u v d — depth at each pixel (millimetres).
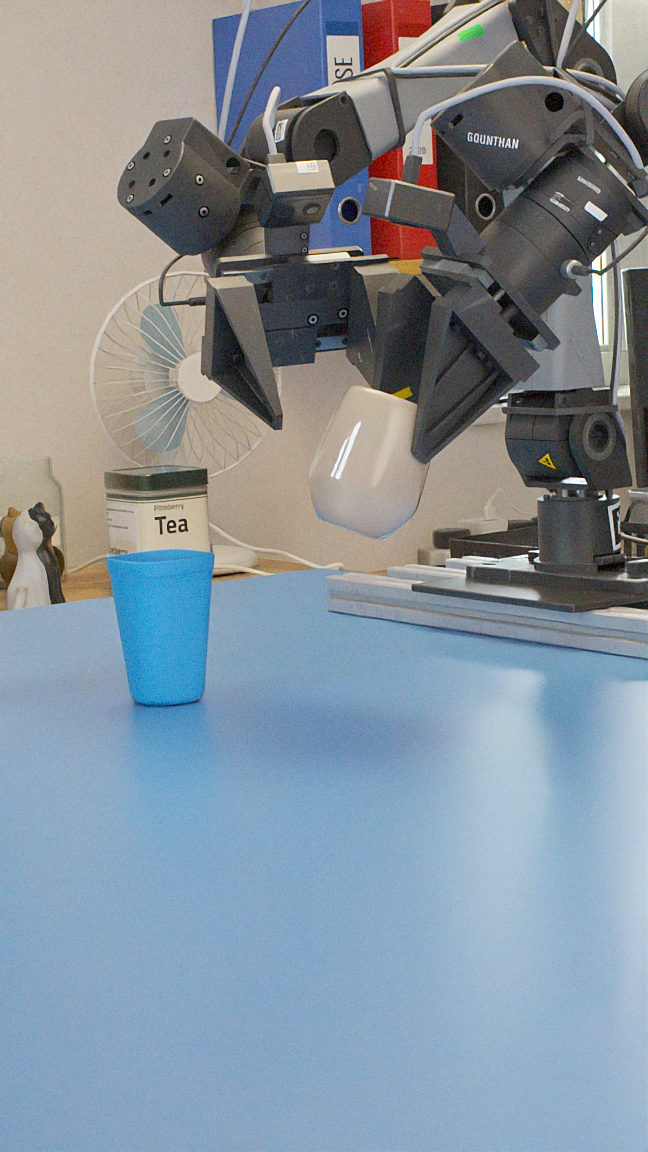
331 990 966
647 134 1458
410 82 1681
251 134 1659
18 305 2932
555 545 1845
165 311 3054
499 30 1733
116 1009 953
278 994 964
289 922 1068
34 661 1823
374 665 1737
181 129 1574
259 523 3164
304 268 1545
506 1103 828
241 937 1048
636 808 1257
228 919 1078
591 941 1018
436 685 1645
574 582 1826
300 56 2888
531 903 1082
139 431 2845
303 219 1541
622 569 1849
